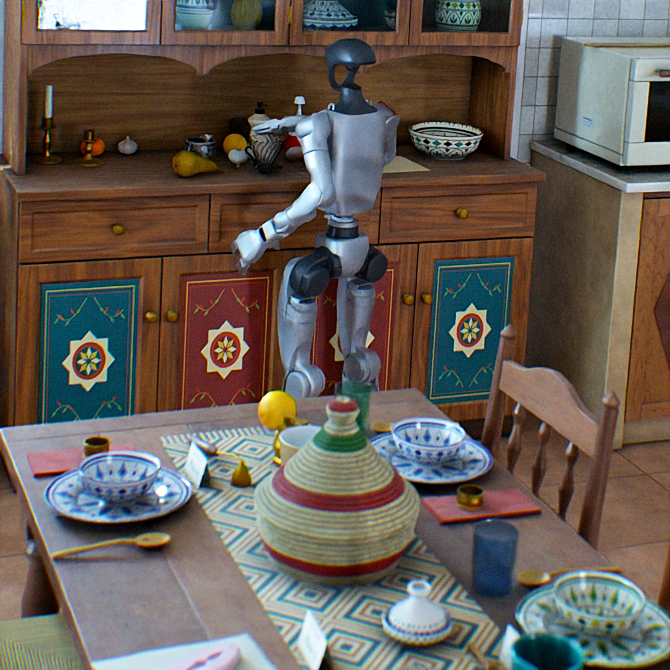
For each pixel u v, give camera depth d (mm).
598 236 4828
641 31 5322
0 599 3726
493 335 4786
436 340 4709
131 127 4661
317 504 2333
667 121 4781
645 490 4571
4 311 4381
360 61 4146
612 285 4753
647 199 4738
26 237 4144
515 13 4767
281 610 2269
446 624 2213
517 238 4750
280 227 4122
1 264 4426
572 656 1835
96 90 4598
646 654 2183
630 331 4800
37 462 2717
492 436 3074
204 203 4325
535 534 2570
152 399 4372
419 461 2763
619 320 4776
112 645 2153
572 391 2843
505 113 4856
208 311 4397
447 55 5035
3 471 4434
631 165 4755
